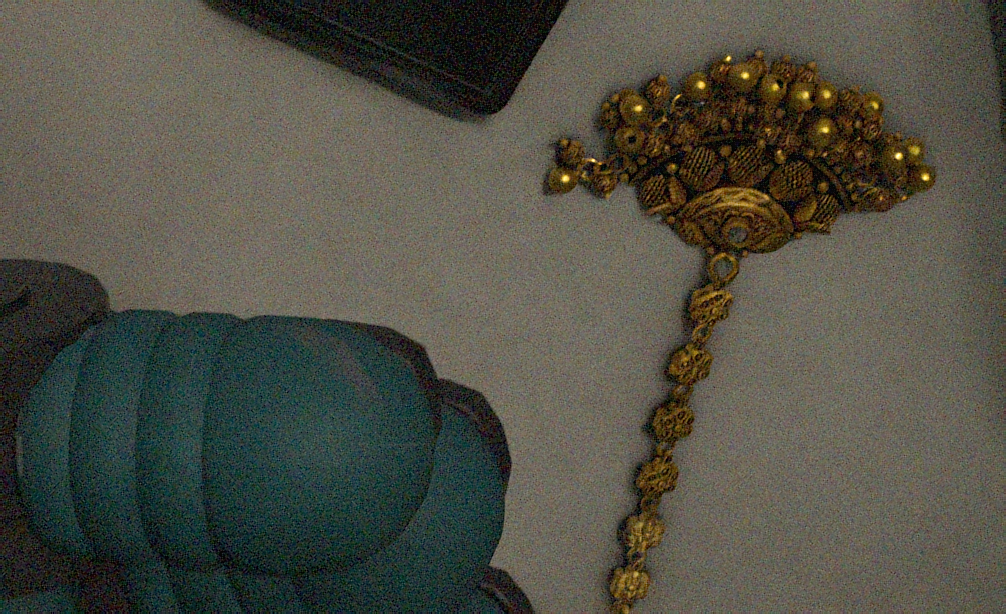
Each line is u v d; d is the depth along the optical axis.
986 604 0.403
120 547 0.100
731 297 0.361
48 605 0.114
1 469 0.099
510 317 0.366
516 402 0.375
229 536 0.098
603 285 0.363
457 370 0.371
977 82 0.344
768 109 0.339
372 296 0.363
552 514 0.388
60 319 0.100
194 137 0.345
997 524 0.393
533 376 0.372
